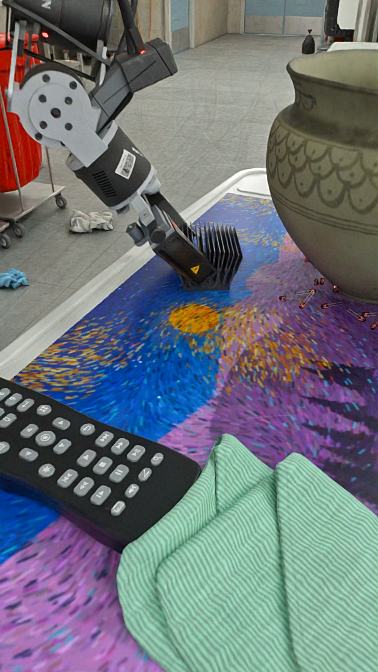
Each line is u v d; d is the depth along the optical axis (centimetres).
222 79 624.9
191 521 28.4
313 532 28.9
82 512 29.0
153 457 32.0
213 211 69.7
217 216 68.4
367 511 30.1
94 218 285.7
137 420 38.6
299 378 42.3
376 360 44.1
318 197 39.9
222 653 25.0
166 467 31.5
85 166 44.9
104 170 45.1
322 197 39.6
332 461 35.4
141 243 46.1
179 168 367.7
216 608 26.6
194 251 47.3
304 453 36.0
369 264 42.3
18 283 236.4
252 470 32.4
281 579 27.5
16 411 35.4
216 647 25.2
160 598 26.5
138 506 29.3
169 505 29.3
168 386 41.6
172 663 25.1
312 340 46.5
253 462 32.8
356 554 27.8
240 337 46.9
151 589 27.2
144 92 569.0
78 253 264.3
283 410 39.4
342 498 30.3
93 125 42.9
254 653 24.8
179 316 49.6
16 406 35.8
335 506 29.9
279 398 40.4
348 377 42.4
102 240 276.2
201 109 505.8
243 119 474.7
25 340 46.8
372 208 37.9
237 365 43.7
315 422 38.4
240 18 956.6
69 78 40.6
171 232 44.1
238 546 28.2
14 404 36.0
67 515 30.0
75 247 269.7
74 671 25.1
